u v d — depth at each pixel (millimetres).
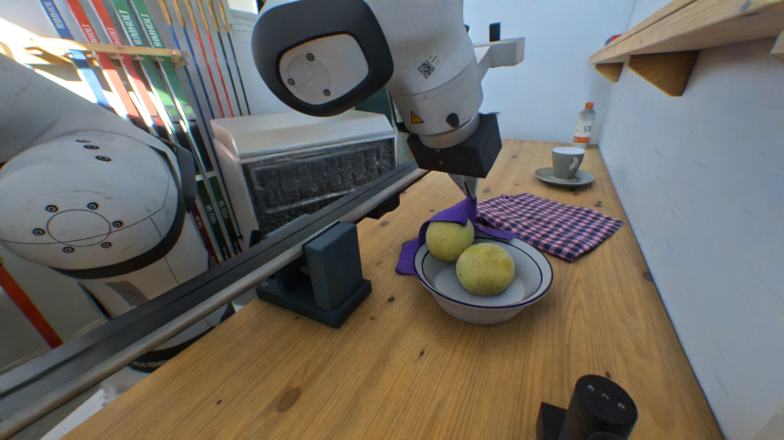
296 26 209
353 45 217
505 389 286
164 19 1573
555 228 560
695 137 393
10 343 1313
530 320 364
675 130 461
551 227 564
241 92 1985
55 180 225
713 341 282
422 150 350
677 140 446
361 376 302
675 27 218
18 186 219
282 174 1249
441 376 300
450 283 415
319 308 364
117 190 244
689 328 323
